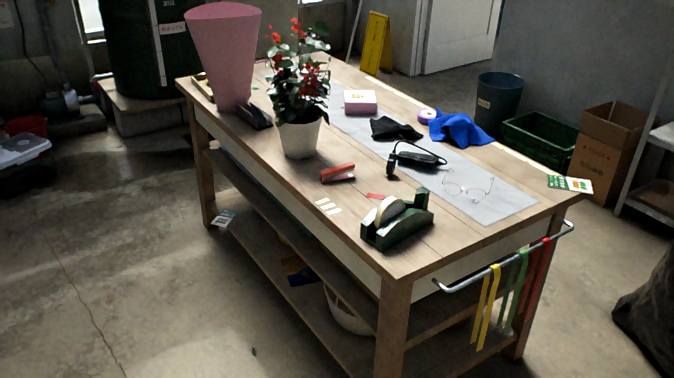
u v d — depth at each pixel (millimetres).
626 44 2941
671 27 2728
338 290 1679
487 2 4615
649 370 2002
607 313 2246
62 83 3421
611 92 3089
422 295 1444
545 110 3495
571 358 2041
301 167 1698
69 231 2628
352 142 1850
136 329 2111
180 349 2032
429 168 1709
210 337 2085
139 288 2305
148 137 3484
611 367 2010
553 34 3292
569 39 3213
